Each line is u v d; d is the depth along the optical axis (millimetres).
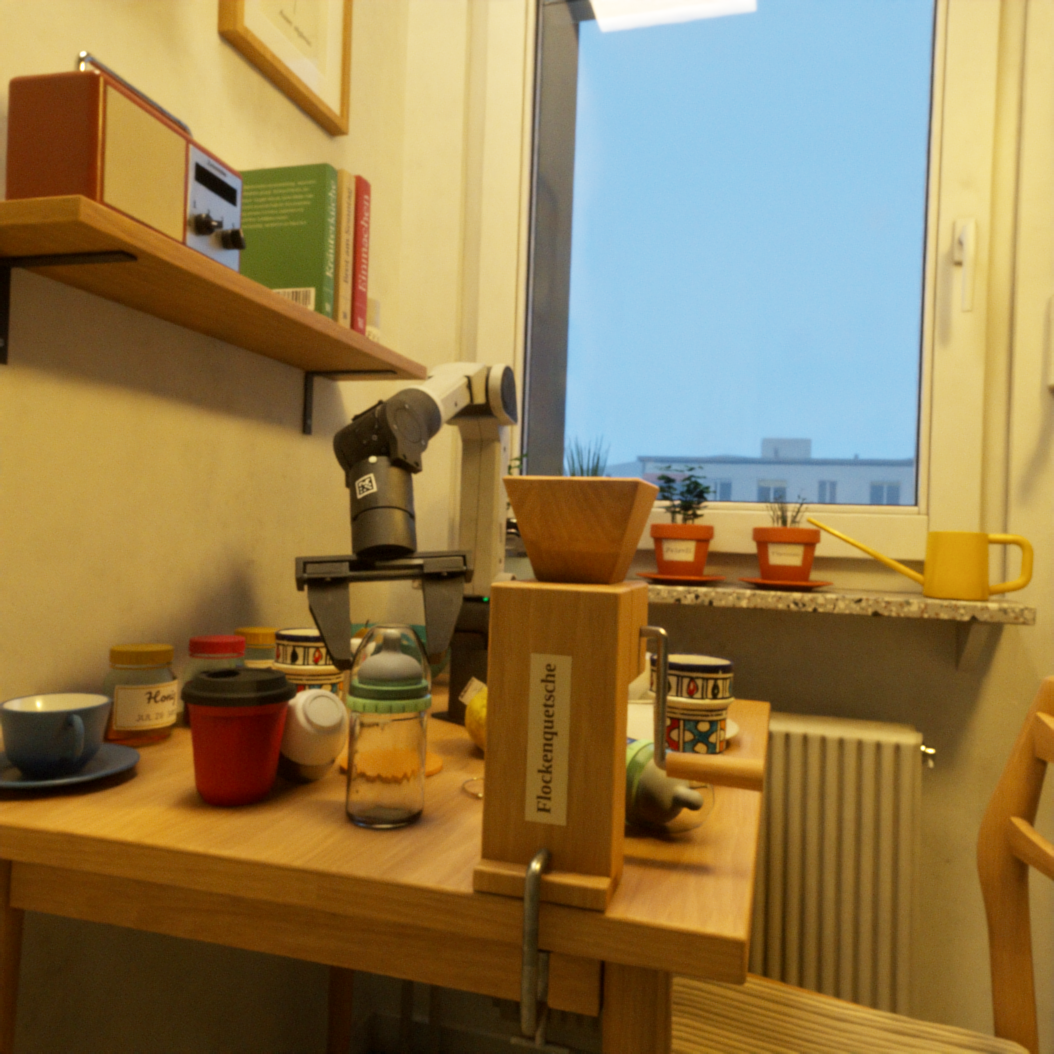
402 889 585
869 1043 972
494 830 584
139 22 1022
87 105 783
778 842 1348
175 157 882
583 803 567
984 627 1288
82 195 782
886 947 1302
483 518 1074
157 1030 1103
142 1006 1075
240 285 933
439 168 1680
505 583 589
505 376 1022
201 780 723
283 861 613
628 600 592
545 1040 576
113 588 1002
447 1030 1616
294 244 1132
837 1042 973
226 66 1174
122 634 1018
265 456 1281
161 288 921
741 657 1495
